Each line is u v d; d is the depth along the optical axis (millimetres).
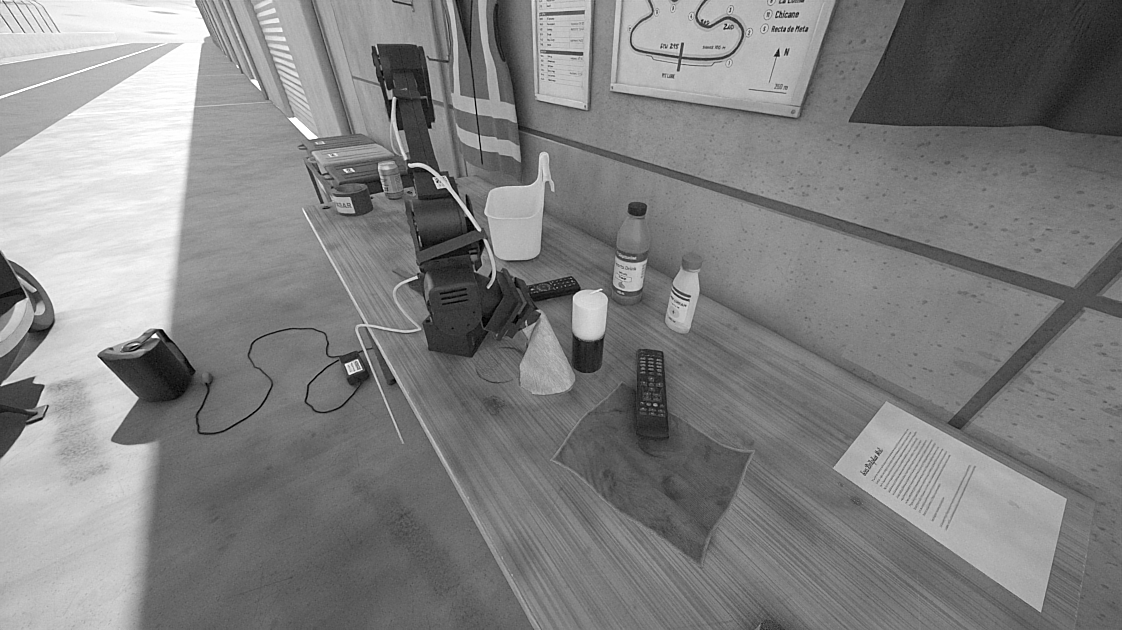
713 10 651
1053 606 405
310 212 1272
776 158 662
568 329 780
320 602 1110
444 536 1260
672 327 776
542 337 605
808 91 591
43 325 2054
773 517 478
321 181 2270
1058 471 520
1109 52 335
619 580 420
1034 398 513
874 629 388
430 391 640
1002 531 466
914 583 421
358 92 2669
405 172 2050
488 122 1279
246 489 1382
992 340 525
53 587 1133
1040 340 492
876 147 550
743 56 640
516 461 537
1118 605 520
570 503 489
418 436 1573
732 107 678
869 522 474
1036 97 372
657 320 808
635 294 833
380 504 1344
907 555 444
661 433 540
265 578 1158
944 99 422
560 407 616
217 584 1144
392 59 618
